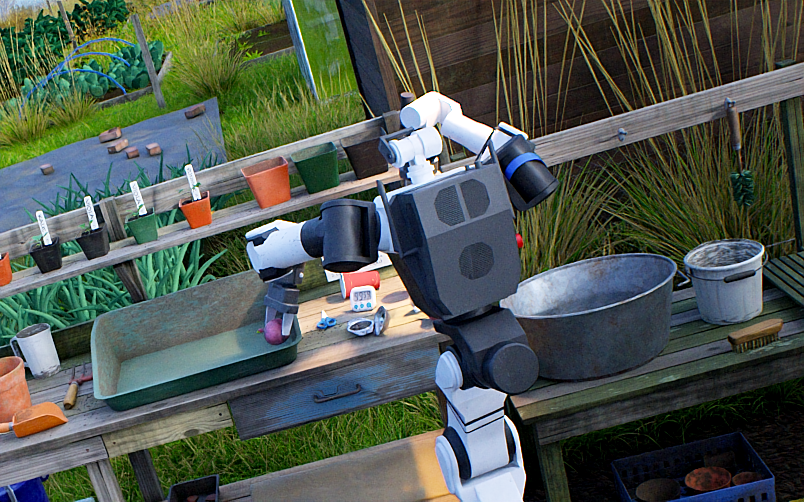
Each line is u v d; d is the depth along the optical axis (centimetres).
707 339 320.8
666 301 314.0
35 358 367.3
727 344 314.2
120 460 475.8
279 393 313.8
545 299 343.7
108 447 325.1
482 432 281.6
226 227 338.5
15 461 329.3
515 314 322.1
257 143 939.4
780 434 353.8
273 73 1279.1
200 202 340.2
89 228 355.4
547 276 342.6
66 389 354.8
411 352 305.7
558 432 317.5
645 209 486.0
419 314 316.7
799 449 343.3
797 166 333.1
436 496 338.9
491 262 245.6
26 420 325.2
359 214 256.2
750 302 319.8
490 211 241.2
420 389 309.9
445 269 244.7
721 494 319.9
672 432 376.3
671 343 325.8
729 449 356.3
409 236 252.5
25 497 418.2
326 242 256.5
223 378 316.8
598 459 377.2
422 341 302.5
